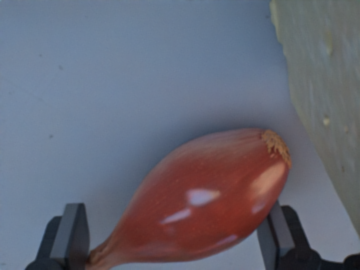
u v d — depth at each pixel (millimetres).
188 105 183
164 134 190
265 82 180
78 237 179
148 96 179
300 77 143
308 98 138
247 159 165
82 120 183
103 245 187
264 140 169
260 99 184
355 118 101
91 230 219
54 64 168
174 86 178
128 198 209
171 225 164
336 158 120
